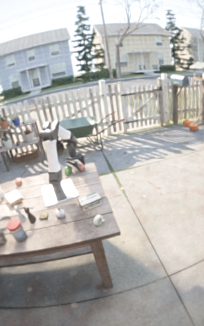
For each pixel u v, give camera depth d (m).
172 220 1.824
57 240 0.859
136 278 1.329
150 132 3.988
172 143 3.387
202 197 2.029
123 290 1.249
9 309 1.098
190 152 3.002
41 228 0.947
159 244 1.595
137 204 2.129
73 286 1.325
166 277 1.283
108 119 4.017
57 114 3.659
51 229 0.928
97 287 1.296
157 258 1.466
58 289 1.303
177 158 2.893
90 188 1.208
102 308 1.127
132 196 2.267
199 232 1.611
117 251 1.605
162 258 1.455
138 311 1.065
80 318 1.059
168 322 0.931
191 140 3.399
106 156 3.278
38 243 0.849
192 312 0.950
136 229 1.806
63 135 1.203
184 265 1.342
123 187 2.450
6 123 3.164
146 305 1.098
